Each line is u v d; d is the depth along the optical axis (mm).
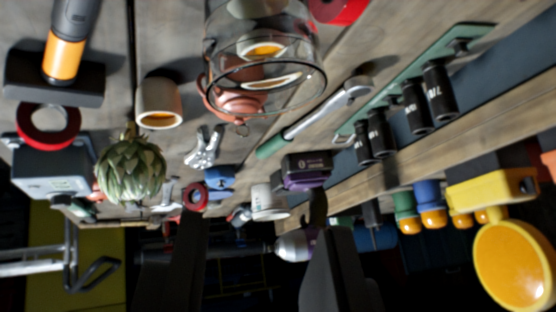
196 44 461
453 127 773
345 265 86
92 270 1546
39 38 412
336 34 479
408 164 908
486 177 818
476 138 720
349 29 476
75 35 366
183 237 85
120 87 534
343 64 554
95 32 415
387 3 432
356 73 565
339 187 1230
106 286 3604
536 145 894
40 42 419
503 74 679
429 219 1184
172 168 942
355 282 83
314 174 938
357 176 1125
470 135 733
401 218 1351
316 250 100
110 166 589
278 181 1075
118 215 1434
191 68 511
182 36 442
